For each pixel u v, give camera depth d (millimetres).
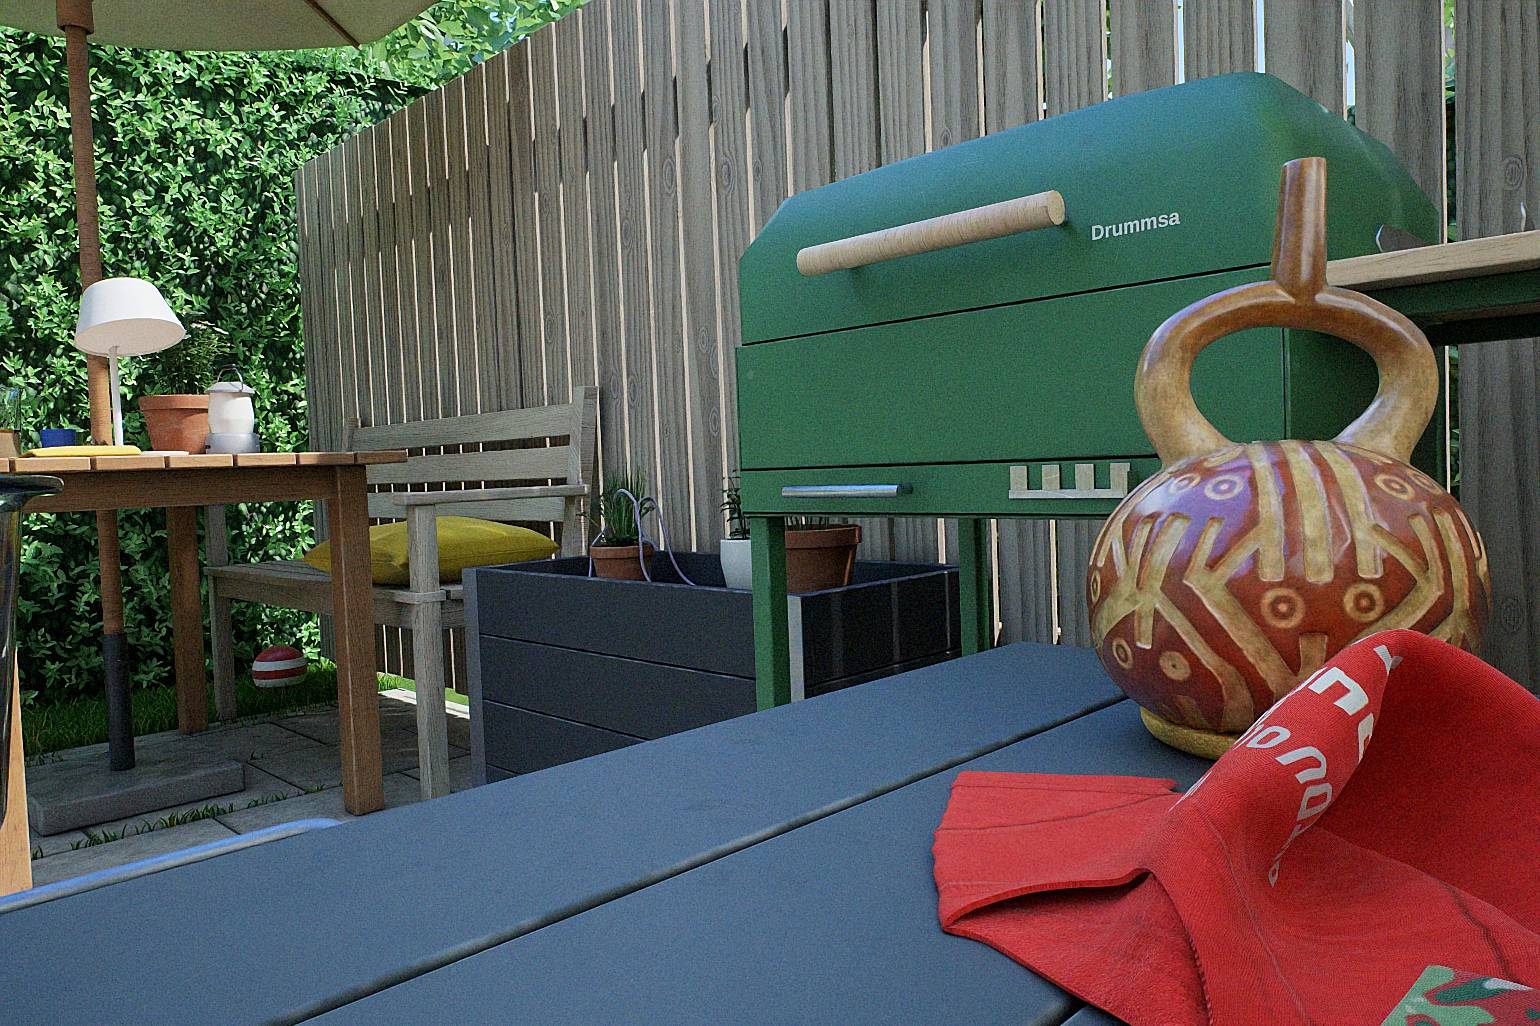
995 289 897
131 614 3357
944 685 580
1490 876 273
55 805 2092
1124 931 245
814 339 1045
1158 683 413
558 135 2547
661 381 2317
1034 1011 238
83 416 3334
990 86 1696
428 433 2960
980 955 266
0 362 3091
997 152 913
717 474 2206
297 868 342
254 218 3692
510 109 2677
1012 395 891
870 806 384
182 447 2526
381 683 3463
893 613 1561
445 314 2966
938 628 1639
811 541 1593
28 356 3237
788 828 368
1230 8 1429
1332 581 372
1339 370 809
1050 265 859
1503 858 276
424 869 337
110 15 2915
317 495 2094
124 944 290
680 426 2281
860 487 953
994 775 403
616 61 2365
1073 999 245
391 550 2222
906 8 1803
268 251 3654
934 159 966
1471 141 1245
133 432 3449
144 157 3357
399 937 288
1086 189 833
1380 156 940
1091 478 837
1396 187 918
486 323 2816
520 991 256
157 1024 246
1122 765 422
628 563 1892
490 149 2754
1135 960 232
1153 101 818
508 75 2675
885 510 989
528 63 2613
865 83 1874
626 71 2342
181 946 287
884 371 985
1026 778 398
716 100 2145
